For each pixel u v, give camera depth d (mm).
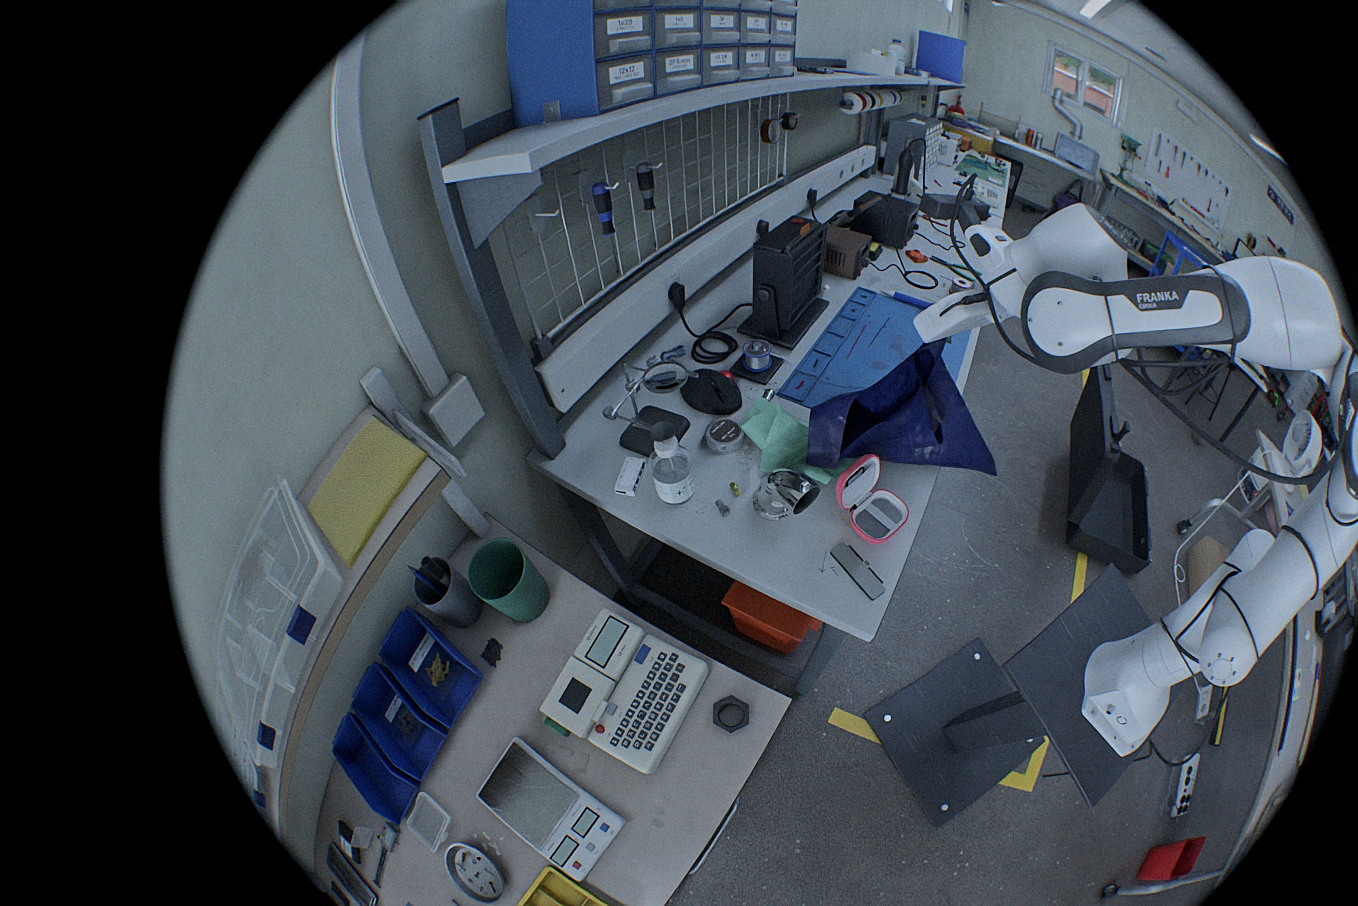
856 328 979
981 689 1231
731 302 1029
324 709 392
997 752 1107
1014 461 1759
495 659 570
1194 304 226
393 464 362
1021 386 2032
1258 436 996
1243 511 1230
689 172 816
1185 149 1956
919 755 1123
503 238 522
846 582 650
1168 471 1772
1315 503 172
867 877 911
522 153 274
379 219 306
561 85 324
